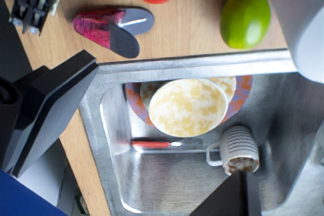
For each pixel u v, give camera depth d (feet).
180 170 2.875
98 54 1.605
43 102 0.272
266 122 2.609
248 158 2.710
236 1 1.236
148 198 2.789
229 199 0.354
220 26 1.320
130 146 2.882
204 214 0.391
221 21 1.302
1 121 0.234
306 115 2.005
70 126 2.016
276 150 2.546
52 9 1.329
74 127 2.020
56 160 3.457
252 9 1.217
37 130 0.291
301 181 2.231
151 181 2.866
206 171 2.830
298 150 2.154
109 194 2.552
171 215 2.730
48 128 0.320
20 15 1.316
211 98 2.318
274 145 2.581
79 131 2.044
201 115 2.417
